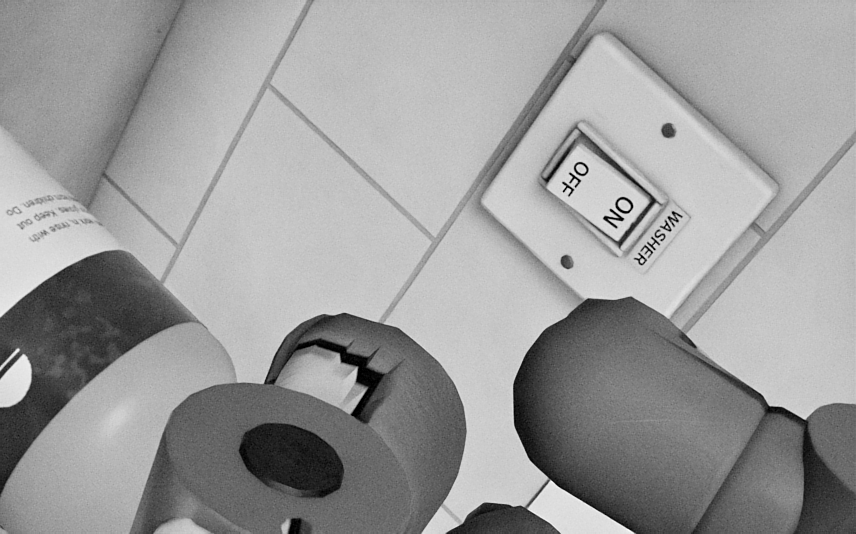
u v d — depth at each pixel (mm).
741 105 533
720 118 539
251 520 102
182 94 674
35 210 466
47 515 456
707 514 117
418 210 631
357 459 112
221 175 682
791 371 567
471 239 622
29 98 612
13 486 456
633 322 120
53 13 576
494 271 623
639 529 122
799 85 518
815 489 114
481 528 136
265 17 631
